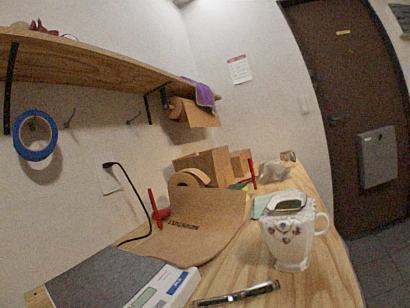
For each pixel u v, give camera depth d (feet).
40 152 0.745
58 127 1.037
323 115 3.039
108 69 1.223
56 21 0.938
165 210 1.590
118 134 1.649
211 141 3.935
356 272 1.958
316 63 3.112
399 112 2.279
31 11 0.627
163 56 2.778
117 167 1.552
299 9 2.986
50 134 0.860
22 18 0.561
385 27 1.880
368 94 2.656
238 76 3.728
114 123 1.622
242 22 3.469
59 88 1.060
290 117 3.383
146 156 1.975
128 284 0.575
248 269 0.698
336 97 3.039
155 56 2.546
